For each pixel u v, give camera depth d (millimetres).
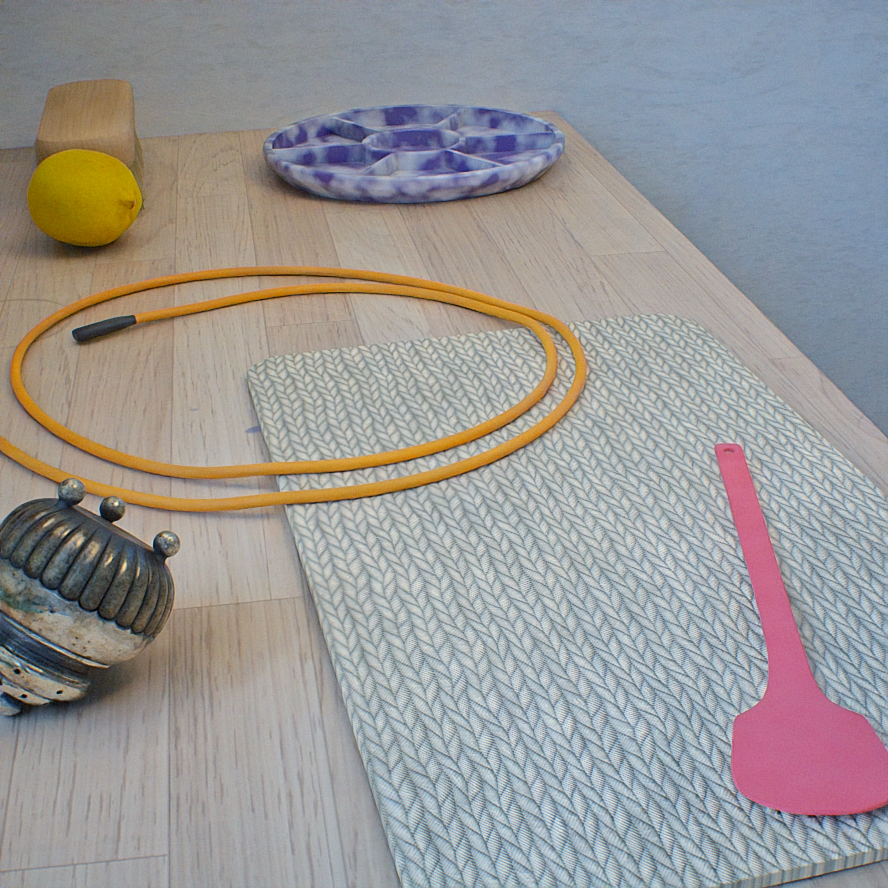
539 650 414
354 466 516
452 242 764
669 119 1057
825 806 341
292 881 337
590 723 382
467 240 767
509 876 330
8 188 889
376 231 785
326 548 469
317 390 583
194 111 999
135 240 784
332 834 352
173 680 412
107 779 372
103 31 965
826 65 1057
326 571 456
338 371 600
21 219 828
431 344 624
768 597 426
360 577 452
